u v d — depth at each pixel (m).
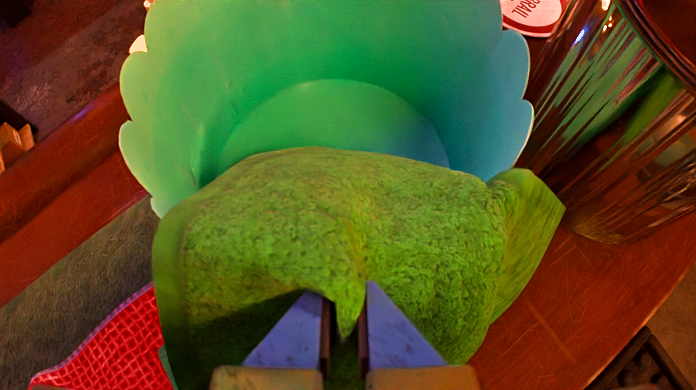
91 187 0.298
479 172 0.218
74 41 1.772
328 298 0.099
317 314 0.100
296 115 0.301
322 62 0.297
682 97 0.134
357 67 0.300
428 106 0.288
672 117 0.144
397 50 0.270
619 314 0.247
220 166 0.288
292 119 0.300
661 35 0.136
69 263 0.274
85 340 0.252
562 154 0.225
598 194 0.218
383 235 0.128
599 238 0.260
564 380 0.237
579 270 0.259
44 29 1.831
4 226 0.281
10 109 1.417
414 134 0.295
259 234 0.103
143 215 0.283
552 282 0.258
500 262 0.132
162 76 0.205
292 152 0.167
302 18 0.259
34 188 0.283
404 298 0.124
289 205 0.110
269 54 0.276
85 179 0.300
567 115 0.207
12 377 0.246
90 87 1.660
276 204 0.111
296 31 0.268
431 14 0.229
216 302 0.114
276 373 0.081
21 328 0.259
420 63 0.266
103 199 0.294
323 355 0.090
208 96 0.257
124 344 0.251
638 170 0.181
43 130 1.605
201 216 0.107
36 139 1.592
